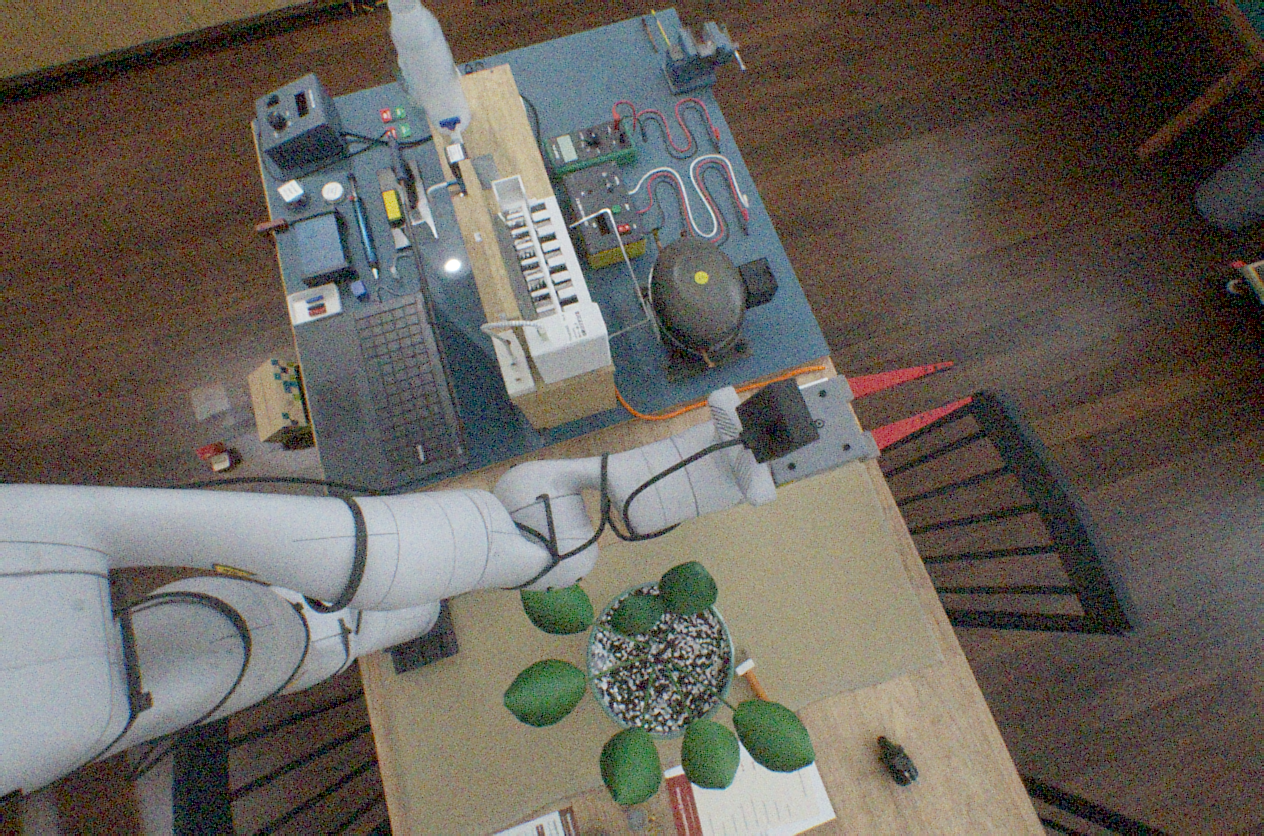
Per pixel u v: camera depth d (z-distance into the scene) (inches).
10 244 74.85
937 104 80.41
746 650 34.36
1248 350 70.91
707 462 17.05
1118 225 75.43
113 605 63.31
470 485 37.04
